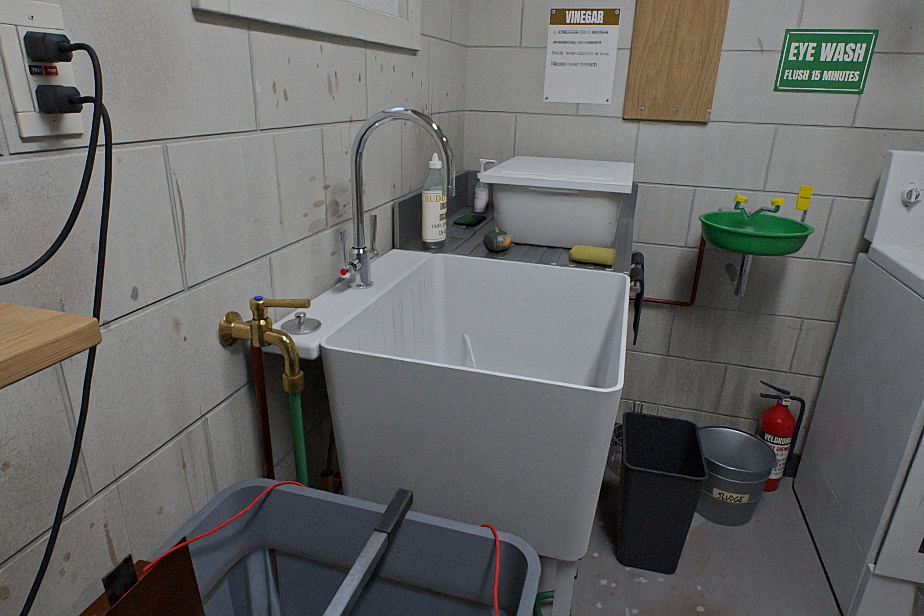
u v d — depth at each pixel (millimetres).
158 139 733
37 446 627
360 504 848
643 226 1970
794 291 1908
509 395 867
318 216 1139
